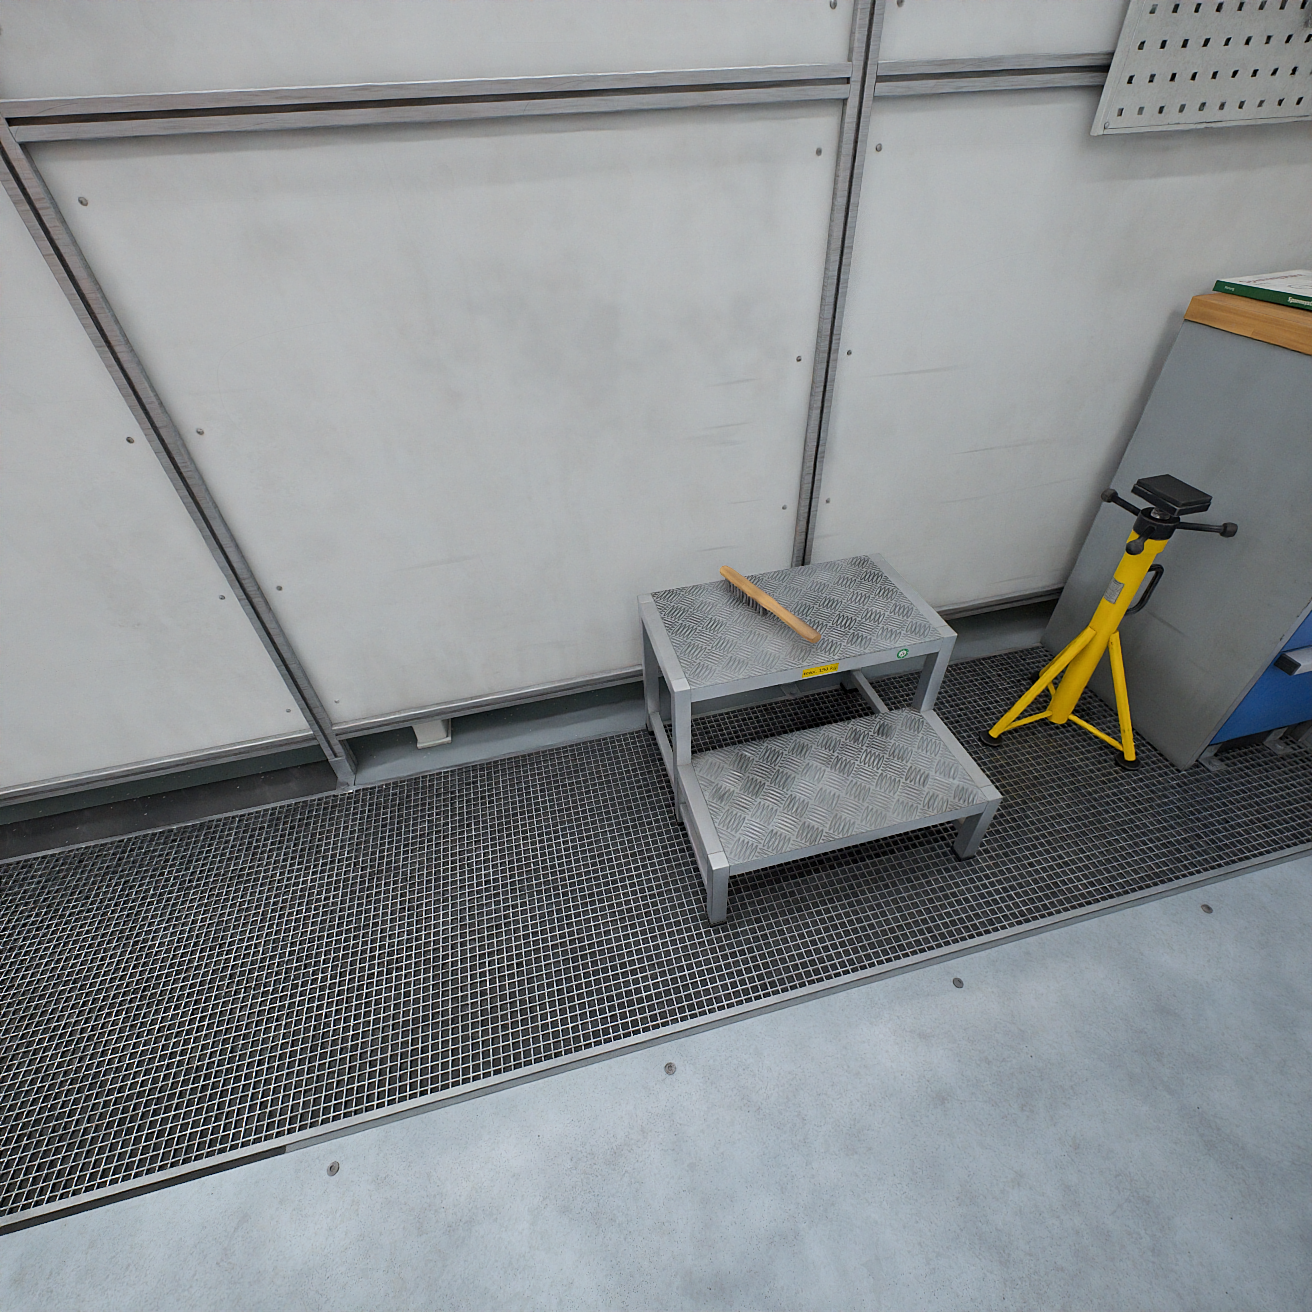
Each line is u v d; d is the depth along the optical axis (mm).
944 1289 840
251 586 1184
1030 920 1205
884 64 925
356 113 825
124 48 756
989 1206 900
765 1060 1046
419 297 981
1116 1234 874
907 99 973
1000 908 1229
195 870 1351
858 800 1180
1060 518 1594
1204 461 1271
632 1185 932
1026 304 1223
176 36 760
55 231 826
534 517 1253
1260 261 1286
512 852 1357
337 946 1216
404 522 1196
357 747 1602
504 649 1434
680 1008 1116
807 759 1257
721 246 1037
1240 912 1199
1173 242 1217
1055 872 1277
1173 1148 941
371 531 1192
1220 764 1450
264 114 805
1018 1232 879
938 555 1573
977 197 1084
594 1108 1005
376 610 1296
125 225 851
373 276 951
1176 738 1440
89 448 1000
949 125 1008
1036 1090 1001
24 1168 976
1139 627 1479
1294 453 1122
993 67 959
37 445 981
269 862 1365
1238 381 1186
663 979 1149
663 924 1229
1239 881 1245
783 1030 1078
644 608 1314
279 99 800
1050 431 1422
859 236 1077
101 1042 1110
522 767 1533
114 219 845
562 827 1399
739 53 893
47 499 1030
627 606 1441
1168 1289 832
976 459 1421
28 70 749
